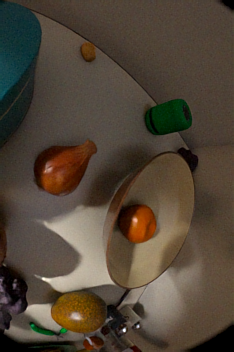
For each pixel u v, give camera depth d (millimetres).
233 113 190
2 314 51
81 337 127
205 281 171
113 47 184
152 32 130
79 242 151
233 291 102
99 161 170
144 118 223
